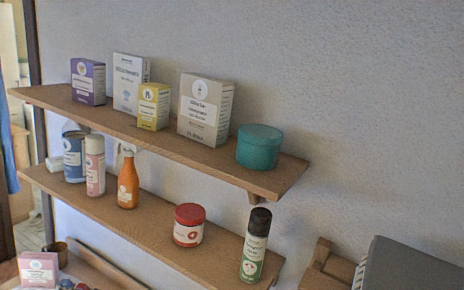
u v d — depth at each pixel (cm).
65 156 102.6
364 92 65.1
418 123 61.5
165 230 89.3
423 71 58.9
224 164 66.5
